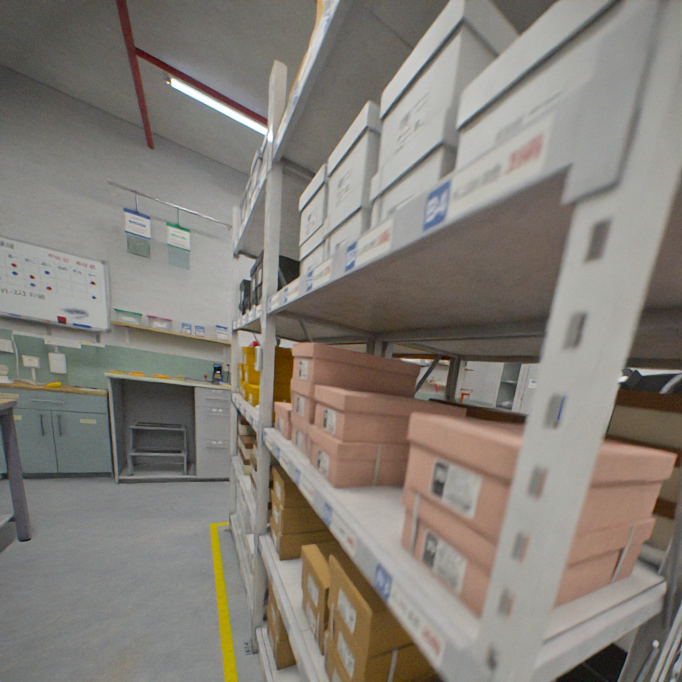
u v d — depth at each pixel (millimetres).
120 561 1825
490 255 420
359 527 512
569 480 214
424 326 983
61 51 1984
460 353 1506
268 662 1213
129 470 2809
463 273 498
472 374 5119
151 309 2910
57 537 1944
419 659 628
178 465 3258
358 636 573
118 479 2765
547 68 268
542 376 224
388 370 894
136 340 2914
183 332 3005
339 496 625
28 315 2532
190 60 1901
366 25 577
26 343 2573
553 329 217
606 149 185
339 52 634
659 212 185
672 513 599
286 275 1337
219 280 3110
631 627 422
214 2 1566
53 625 1367
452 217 302
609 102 184
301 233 845
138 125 2551
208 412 2958
